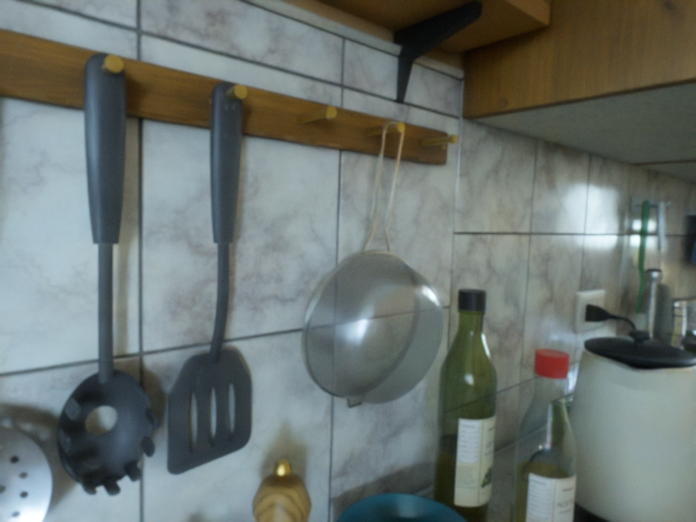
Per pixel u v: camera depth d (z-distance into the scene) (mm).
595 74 482
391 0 455
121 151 314
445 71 580
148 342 377
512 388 759
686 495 511
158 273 377
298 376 477
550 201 785
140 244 370
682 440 511
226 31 396
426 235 586
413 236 571
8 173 309
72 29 325
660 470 508
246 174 419
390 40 530
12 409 322
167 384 390
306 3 454
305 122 429
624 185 984
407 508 523
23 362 323
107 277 321
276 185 440
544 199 771
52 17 317
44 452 336
